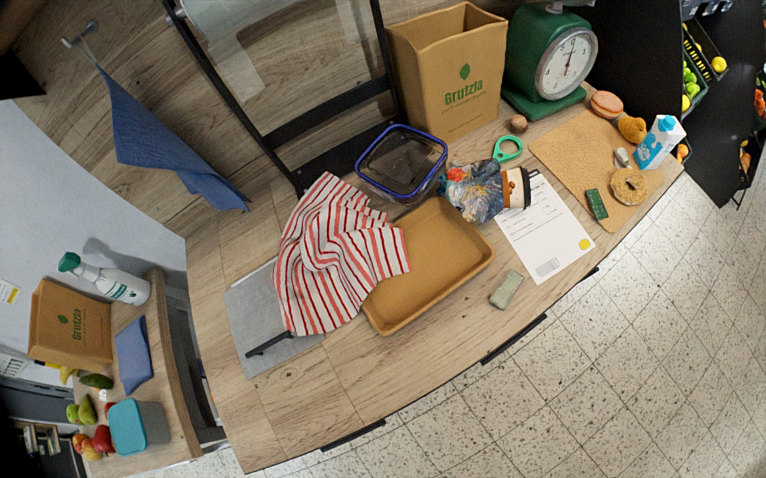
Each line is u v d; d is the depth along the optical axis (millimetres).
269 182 593
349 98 517
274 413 338
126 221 371
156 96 290
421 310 420
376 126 663
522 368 1120
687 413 879
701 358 1022
